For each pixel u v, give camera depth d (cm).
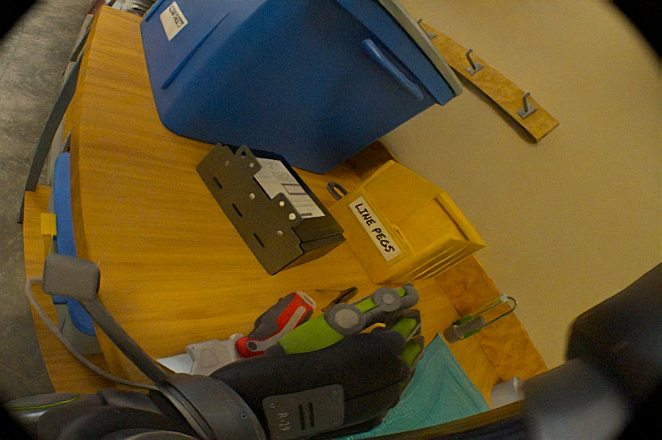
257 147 45.3
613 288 46.4
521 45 58.5
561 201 54.5
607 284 47.3
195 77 32.0
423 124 71.9
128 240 23.0
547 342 52.7
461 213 61.7
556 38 53.2
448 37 66.9
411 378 20.9
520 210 59.3
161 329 20.0
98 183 23.9
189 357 19.0
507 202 60.9
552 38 53.8
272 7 26.2
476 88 65.1
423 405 32.2
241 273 29.7
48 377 61.8
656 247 41.4
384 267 44.5
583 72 50.5
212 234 30.5
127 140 30.0
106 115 29.7
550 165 56.0
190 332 21.6
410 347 20.8
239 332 24.7
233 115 37.6
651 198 42.6
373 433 24.5
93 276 11.6
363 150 76.1
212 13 32.2
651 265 41.7
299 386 14.6
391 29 31.4
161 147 33.4
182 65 33.7
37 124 112.7
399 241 43.7
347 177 69.9
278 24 27.5
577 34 49.7
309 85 37.6
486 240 62.7
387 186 52.5
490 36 62.7
